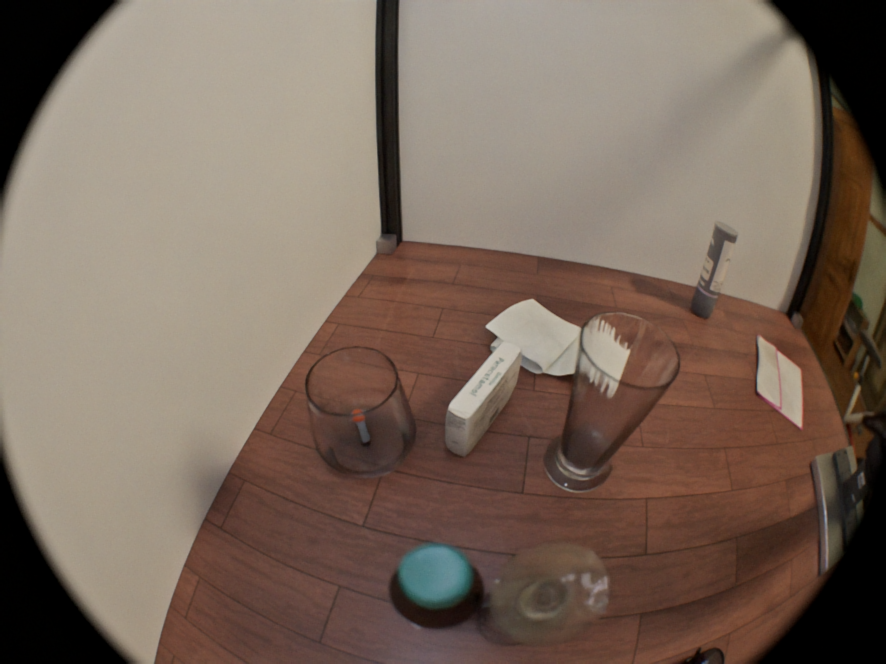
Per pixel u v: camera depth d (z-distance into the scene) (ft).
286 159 1.083
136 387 0.593
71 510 0.266
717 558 0.649
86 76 0.168
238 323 1.012
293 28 0.805
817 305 4.891
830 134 0.648
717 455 0.981
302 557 0.784
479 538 0.867
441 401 1.265
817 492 0.603
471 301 1.735
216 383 0.923
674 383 1.294
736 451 0.971
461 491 0.990
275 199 1.086
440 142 1.821
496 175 1.875
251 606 0.613
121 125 0.372
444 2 1.263
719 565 0.623
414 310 1.677
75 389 0.379
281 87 0.908
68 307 0.357
